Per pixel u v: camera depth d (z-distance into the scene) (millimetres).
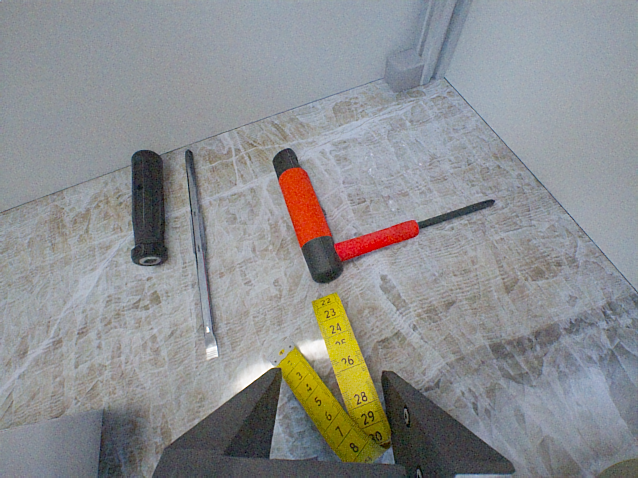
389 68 273
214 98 245
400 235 203
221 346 193
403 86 278
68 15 163
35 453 115
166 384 186
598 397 162
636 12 136
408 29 255
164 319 205
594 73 163
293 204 210
